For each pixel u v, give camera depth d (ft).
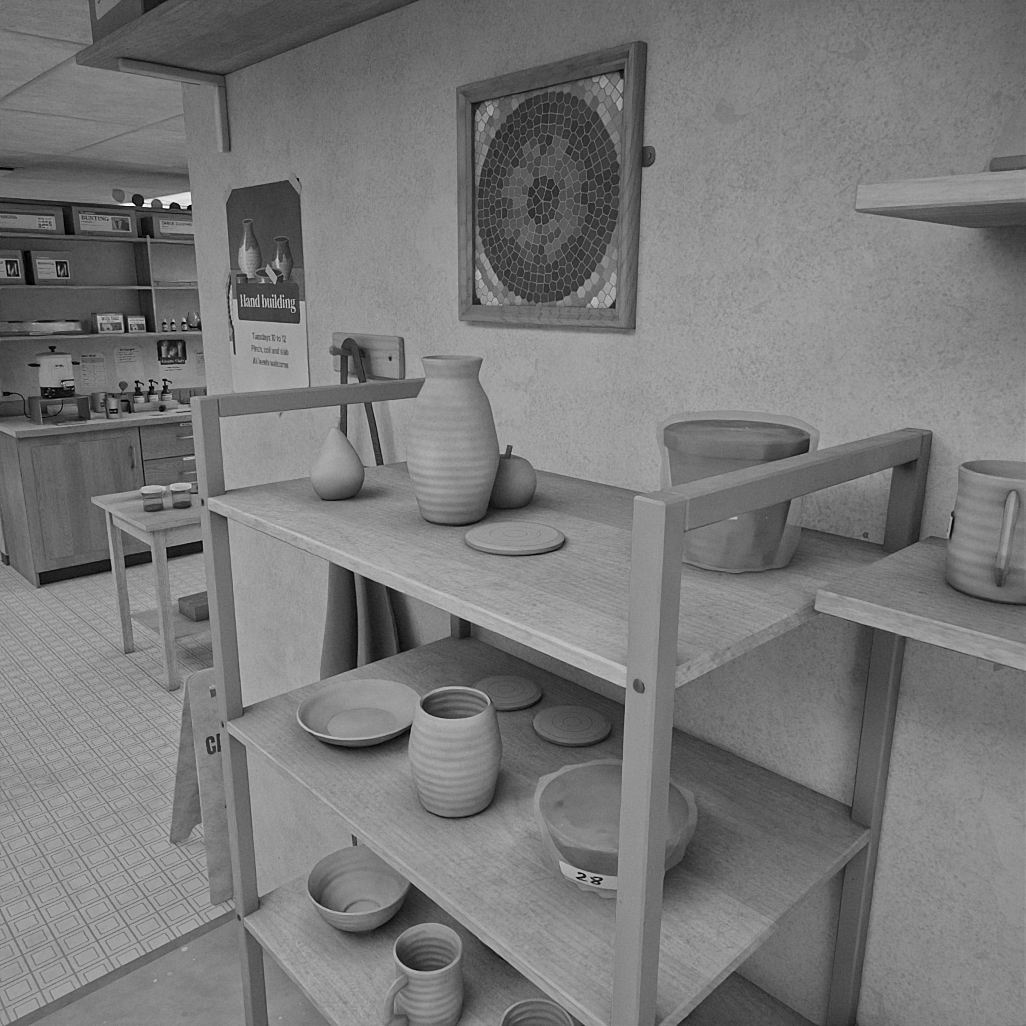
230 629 3.556
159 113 11.374
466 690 3.106
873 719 2.857
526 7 3.582
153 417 16.427
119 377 17.733
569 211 3.573
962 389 2.588
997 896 2.769
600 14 3.317
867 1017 3.200
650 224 3.311
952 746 2.794
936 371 2.634
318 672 5.954
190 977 6.866
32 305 16.402
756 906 2.557
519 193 3.764
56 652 12.938
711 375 3.225
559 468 3.896
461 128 3.901
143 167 16.545
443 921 3.852
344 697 3.725
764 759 3.343
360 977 3.537
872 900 3.102
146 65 5.166
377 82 4.386
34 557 15.462
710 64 3.014
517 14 3.624
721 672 3.424
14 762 9.946
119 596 12.665
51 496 15.458
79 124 12.180
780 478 2.031
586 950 2.383
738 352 3.125
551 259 3.692
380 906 3.896
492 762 2.944
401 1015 3.200
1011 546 1.950
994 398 2.528
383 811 3.010
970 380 2.568
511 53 3.686
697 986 2.262
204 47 4.855
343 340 4.925
